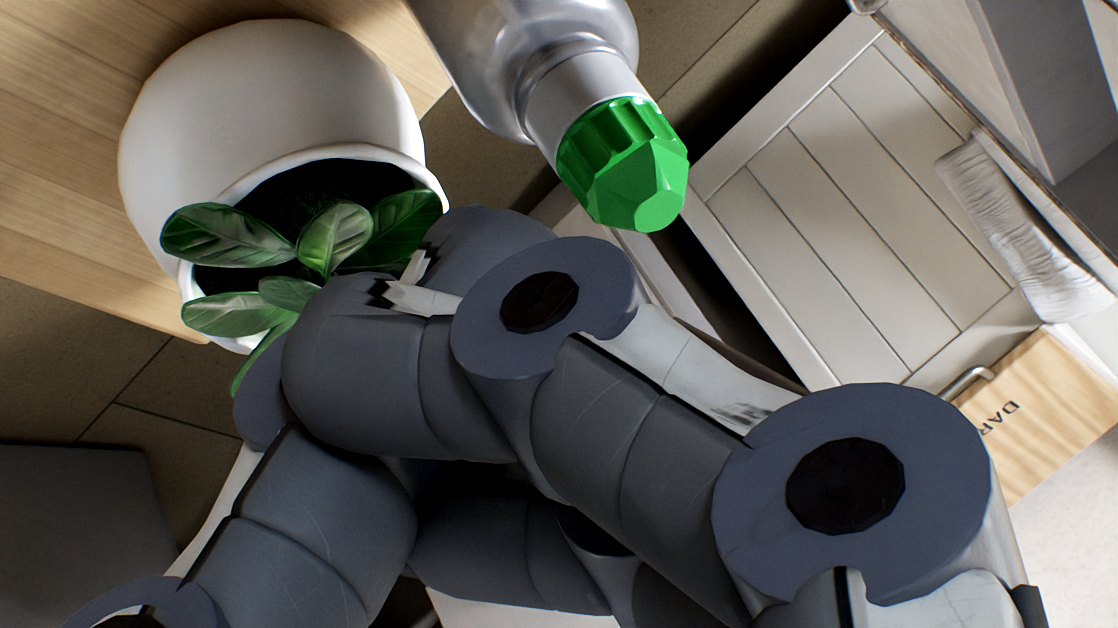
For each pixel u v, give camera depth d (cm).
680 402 9.7
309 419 12.4
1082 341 155.2
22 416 158.5
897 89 151.5
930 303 141.9
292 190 34.6
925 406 8.8
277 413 13.3
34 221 38.3
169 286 42.1
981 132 135.4
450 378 11.4
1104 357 156.4
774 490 8.8
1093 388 145.3
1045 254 133.0
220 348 164.7
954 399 135.8
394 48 39.4
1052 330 136.2
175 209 34.0
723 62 167.5
